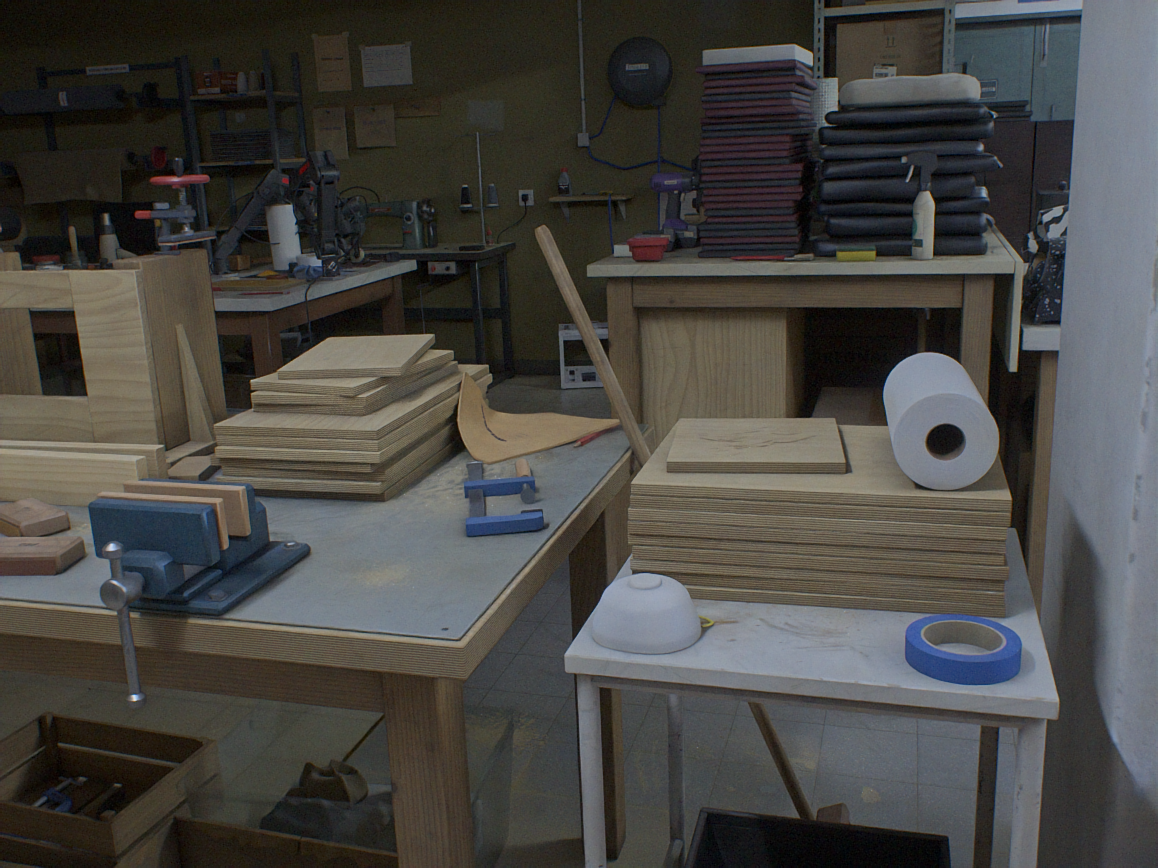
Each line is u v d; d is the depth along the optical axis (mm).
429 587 1274
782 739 2452
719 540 1299
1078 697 1455
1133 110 1219
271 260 4728
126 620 1172
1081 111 1599
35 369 2090
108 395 1826
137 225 5790
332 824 1987
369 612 1212
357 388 1640
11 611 1292
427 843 1283
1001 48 8806
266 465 1617
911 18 5217
